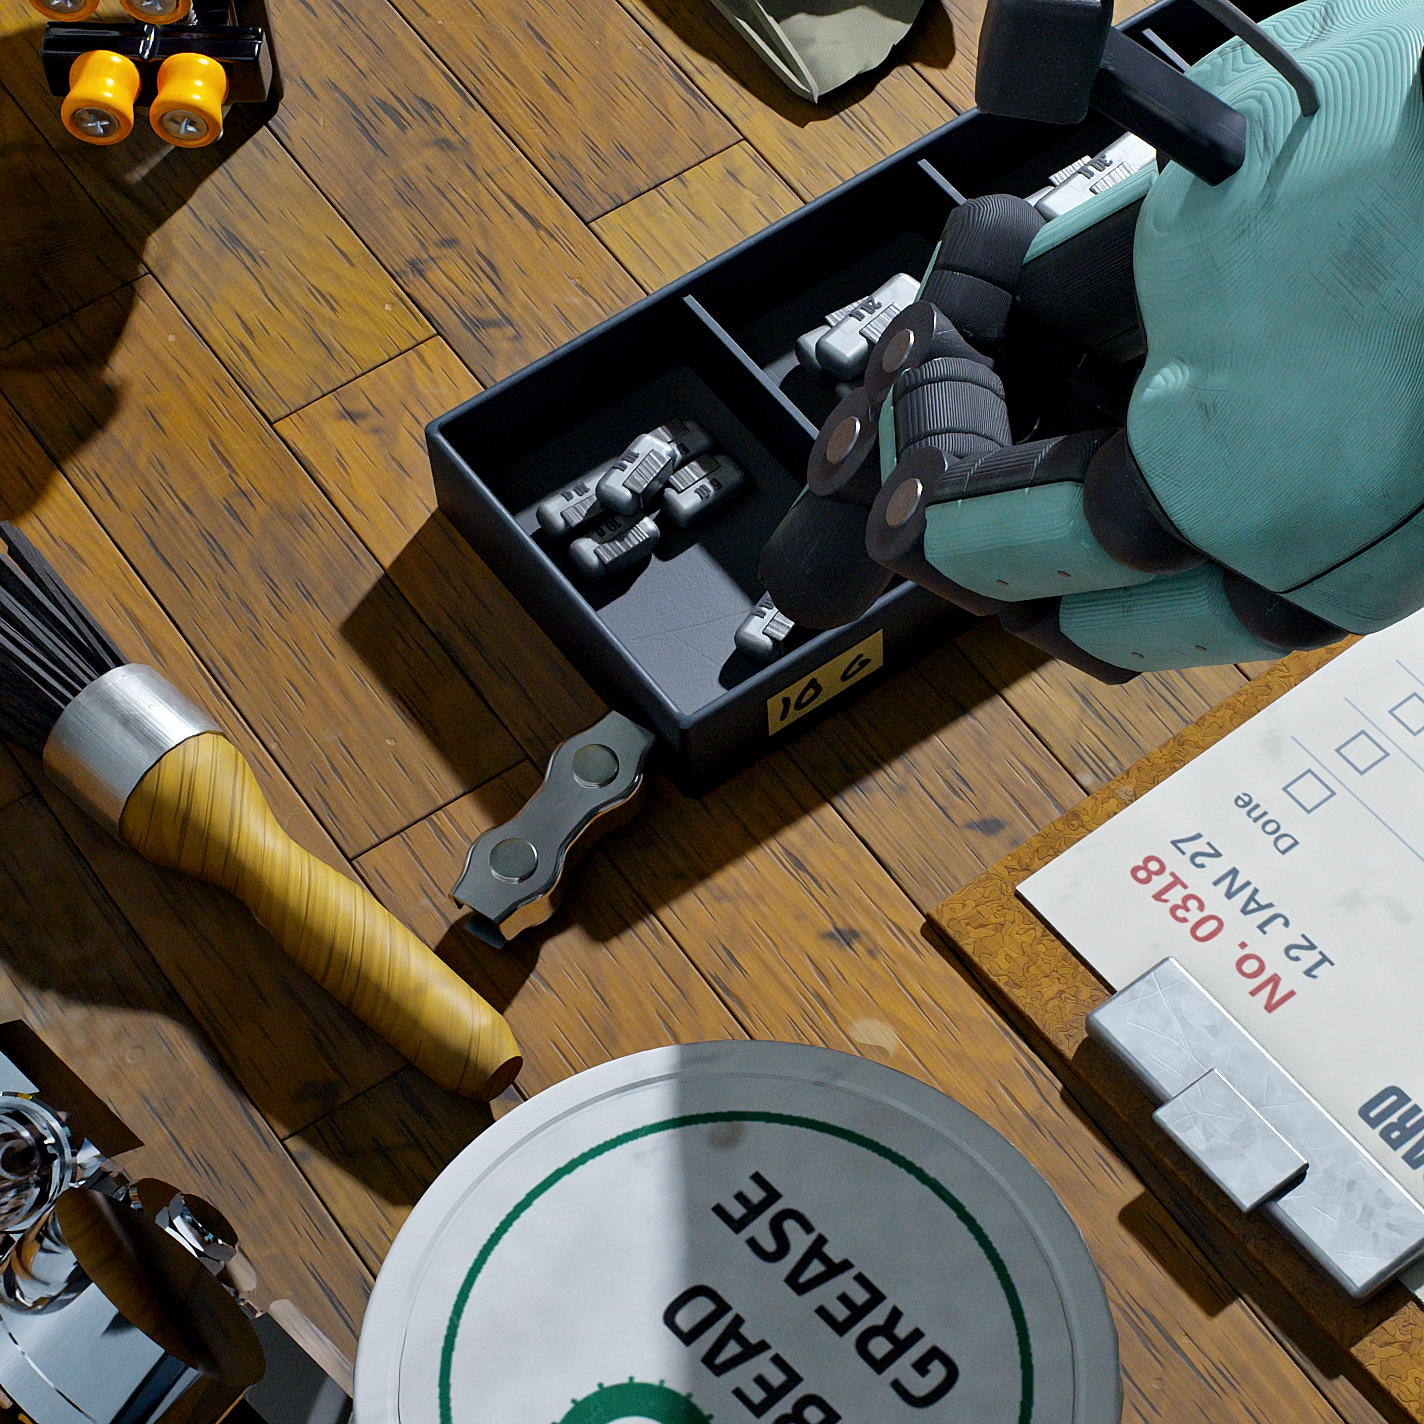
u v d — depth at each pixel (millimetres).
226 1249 708
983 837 788
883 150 892
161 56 836
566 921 782
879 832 790
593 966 776
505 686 815
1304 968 762
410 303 874
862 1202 650
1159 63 587
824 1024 765
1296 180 579
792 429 821
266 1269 742
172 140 835
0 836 800
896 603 787
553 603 801
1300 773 787
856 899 781
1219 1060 744
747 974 773
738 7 911
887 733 803
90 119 832
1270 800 784
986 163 874
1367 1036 753
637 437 828
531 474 842
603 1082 665
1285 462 575
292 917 761
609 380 843
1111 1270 733
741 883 785
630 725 786
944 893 781
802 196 886
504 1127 661
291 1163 755
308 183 896
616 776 779
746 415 841
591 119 902
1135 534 597
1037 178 881
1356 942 765
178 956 782
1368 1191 727
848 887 783
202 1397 653
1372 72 580
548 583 796
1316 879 773
